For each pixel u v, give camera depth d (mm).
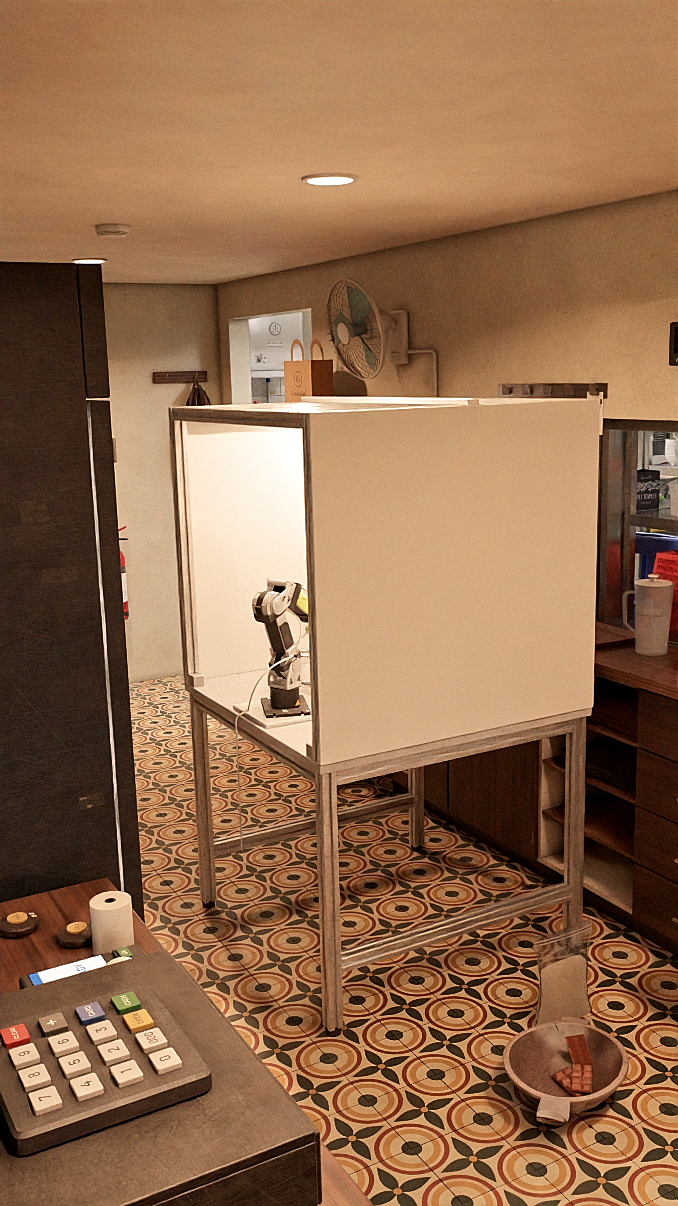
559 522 3055
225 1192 1034
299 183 3050
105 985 1341
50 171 2777
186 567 3503
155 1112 1107
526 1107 2688
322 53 1813
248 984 3262
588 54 1860
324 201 3383
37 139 2404
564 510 3056
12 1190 1005
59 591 1810
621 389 3635
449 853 4109
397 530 2802
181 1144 1060
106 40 1712
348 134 2437
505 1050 2734
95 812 1904
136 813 1944
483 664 3007
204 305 6346
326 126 2352
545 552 3048
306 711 3187
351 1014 3096
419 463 2801
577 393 3819
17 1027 1204
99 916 1601
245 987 3246
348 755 2843
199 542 3552
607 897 3520
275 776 4941
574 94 2132
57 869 1888
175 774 4999
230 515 3589
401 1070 2842
